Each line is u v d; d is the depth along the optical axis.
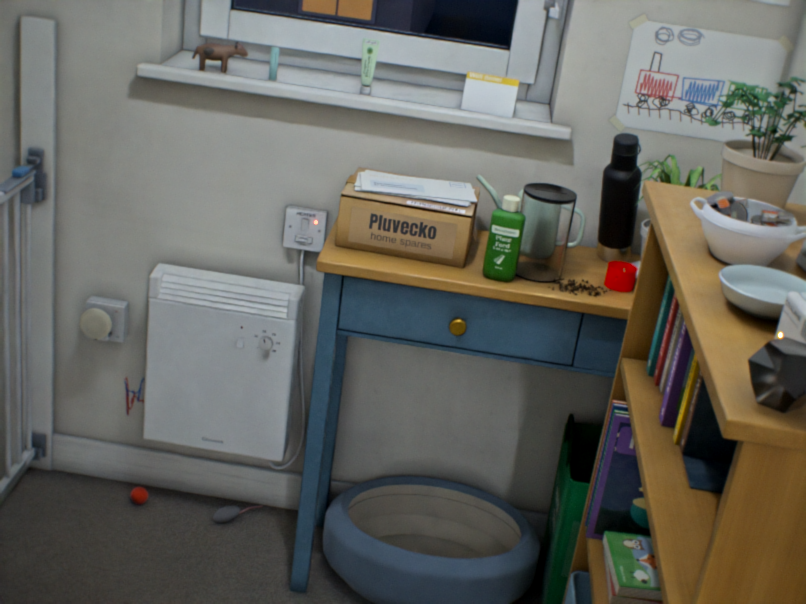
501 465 2.574
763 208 1.581
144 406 2.485
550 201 2.044
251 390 2.441
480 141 2.287
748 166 1.636
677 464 1.638
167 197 2.399
